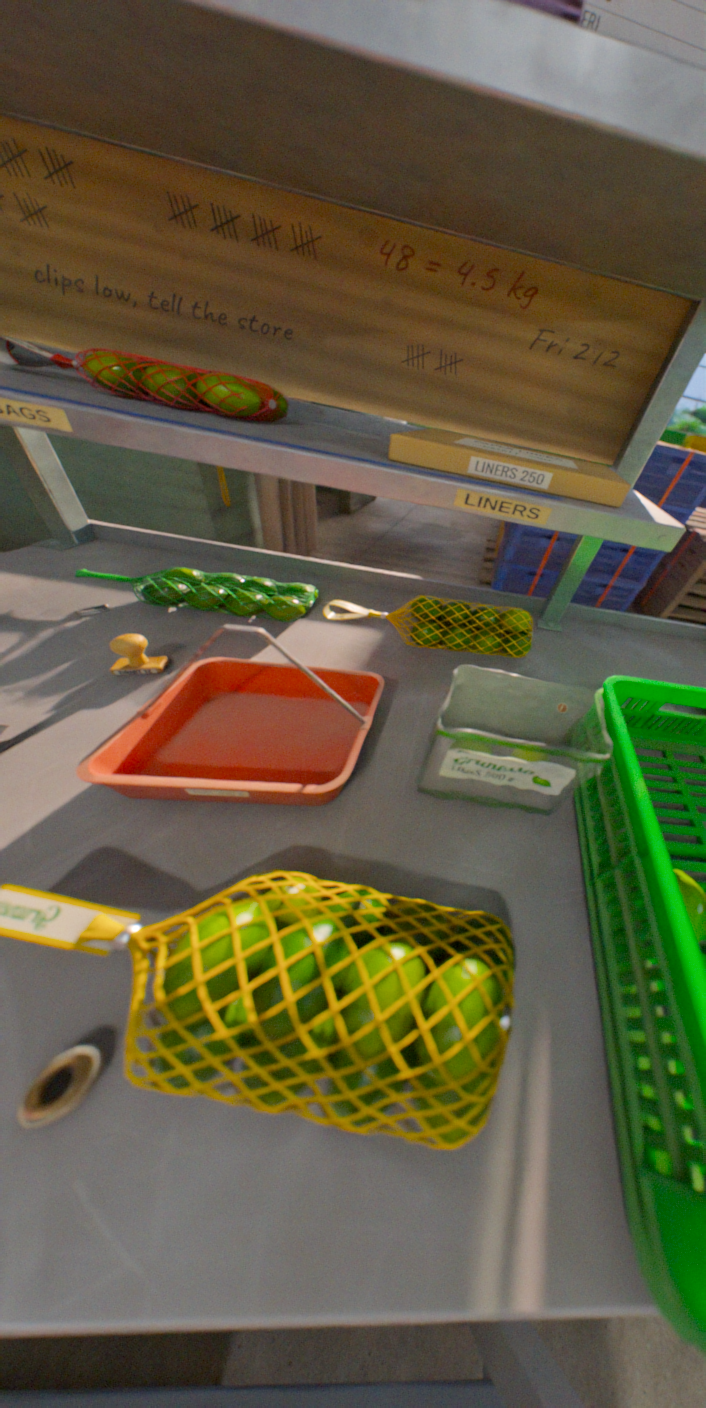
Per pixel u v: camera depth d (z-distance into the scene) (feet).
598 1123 0.775
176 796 1.110
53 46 0.842
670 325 1.600
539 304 1.568
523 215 1.118
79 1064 0.682
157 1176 0.636
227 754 1.304
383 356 1.707
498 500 1.244
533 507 1.256
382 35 0.668
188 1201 0.623
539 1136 0.747
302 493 6.399
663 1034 0.748
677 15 1.114
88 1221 0.594
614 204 0.963
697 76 0.685
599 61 0.678
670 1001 0.721
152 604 1.870
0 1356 1.408
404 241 1.455
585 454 1.966
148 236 1.469
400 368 1.736
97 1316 0.539
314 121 0.900
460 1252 0.630
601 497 1.337
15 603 1.758
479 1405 1.235
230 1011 0.714
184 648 1.718
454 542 10.140
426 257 1.483
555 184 0.935
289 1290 0.579
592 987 0.961
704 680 2.349
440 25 0.659
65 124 1.188
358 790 1.294
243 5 0.652
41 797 1.090
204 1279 0.574
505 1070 0.812
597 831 1.218
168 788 1.055
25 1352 1.421
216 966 0.675
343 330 1.648
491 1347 1.326
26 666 1.468
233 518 5.743
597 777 1.286
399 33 0.666
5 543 5.686
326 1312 0.570
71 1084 0.670
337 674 1.508
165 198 1.399
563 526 1.301
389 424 1.783
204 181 1.368
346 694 1.583
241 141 1.059
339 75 0.741
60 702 1.363
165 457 4.730
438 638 1.975
